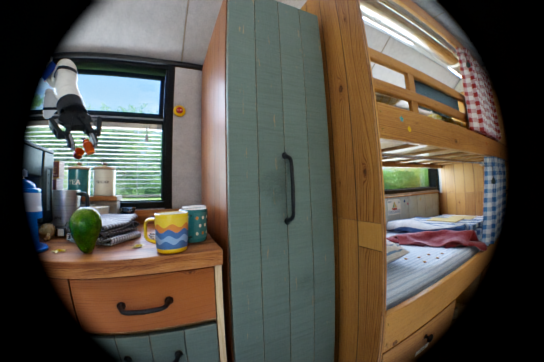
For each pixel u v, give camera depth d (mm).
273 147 632
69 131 448
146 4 843
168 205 999
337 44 721
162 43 989
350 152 677
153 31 937
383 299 549
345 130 697
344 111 700
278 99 655
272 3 684
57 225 607
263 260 587
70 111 482
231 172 572
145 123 1009
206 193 910
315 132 702
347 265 678
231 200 565
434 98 907
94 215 462
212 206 773
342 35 696
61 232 587
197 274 512
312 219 666
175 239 486
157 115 1065
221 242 632
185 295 495
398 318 573
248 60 625
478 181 1636
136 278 455
